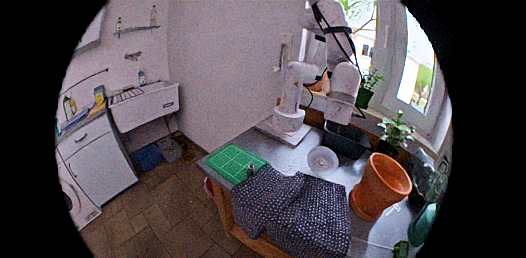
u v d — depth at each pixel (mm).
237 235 703
